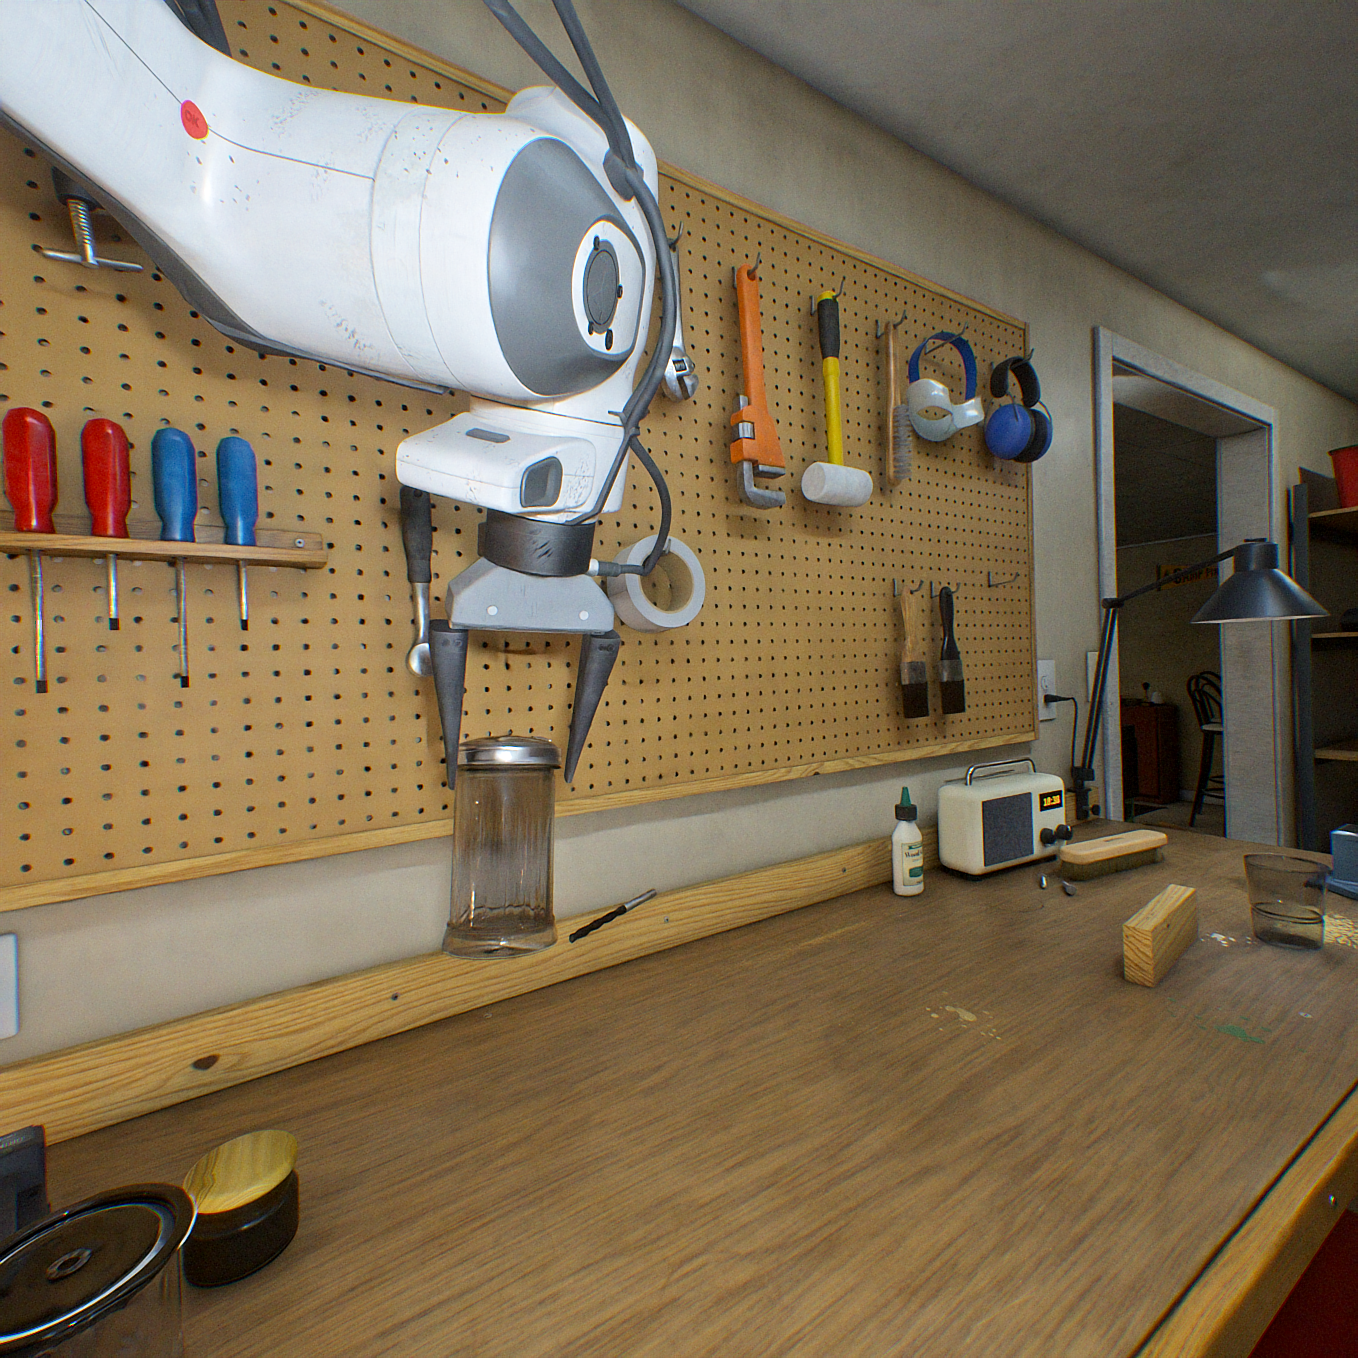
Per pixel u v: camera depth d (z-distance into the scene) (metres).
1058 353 1.544
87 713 0.598
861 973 0.840
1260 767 2.279
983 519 1.336
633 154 0.295
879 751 1.163
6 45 0.184
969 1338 0.395
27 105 0.197
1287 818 2.268
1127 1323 0.402
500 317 0.248
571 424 0.347
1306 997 0.760
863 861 1.146
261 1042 0.671
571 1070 0.660
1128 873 1.187
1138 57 1.106
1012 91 1.157
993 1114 0.579
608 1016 0.758
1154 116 1.227
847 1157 0.534
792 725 1.053
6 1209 0.454
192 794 0.638
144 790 0.640
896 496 1.194
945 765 1.306
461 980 0.777
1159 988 0.785
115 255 0.614
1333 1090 0.604
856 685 1.134
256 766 0.665
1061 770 1.536
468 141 0.238
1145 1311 0.409
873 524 1.160
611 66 0.921
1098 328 1.623
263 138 0.246
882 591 1.171
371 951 0.745
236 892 0.678
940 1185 0.505
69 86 0.199
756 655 1.015
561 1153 0.549
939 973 0.834
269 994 0.689
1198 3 1.023
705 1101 0.606
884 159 1.224
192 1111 0.624
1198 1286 0.425
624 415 0.354
